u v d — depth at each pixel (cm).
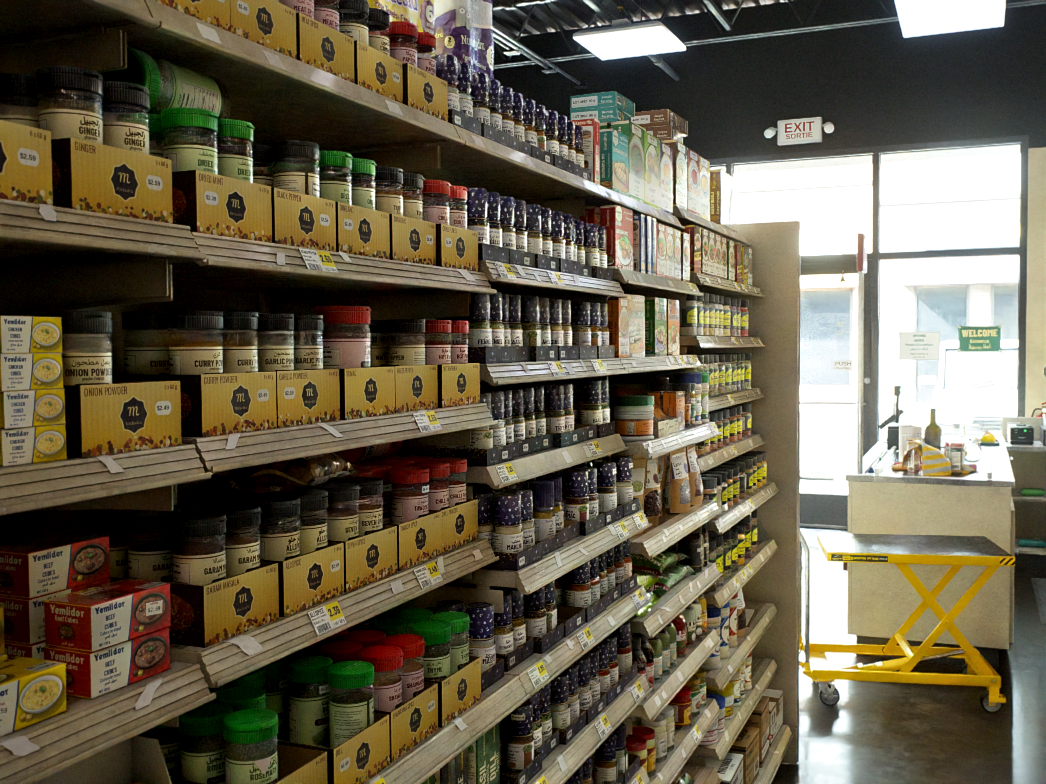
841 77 842.2
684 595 257.6
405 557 144.3
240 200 111.4
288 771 120.5
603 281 216.7
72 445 92.3
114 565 113.0
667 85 896.2
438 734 141.0
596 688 203.8
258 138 164.5
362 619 129.2
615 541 205.5
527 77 944.3
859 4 834.6
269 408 116.1
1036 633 544.6
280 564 118.7
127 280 106.0
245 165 113.1
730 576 311.6
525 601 178.6
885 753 387.2
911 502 494.9
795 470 371.9
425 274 146.0
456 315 166.7
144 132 99.9
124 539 116.3
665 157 280.1
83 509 109.6
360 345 134.3
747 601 377.6
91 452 92.8
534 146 198.7
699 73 885.3
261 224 114.7
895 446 609.4
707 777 285.1
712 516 277.8
